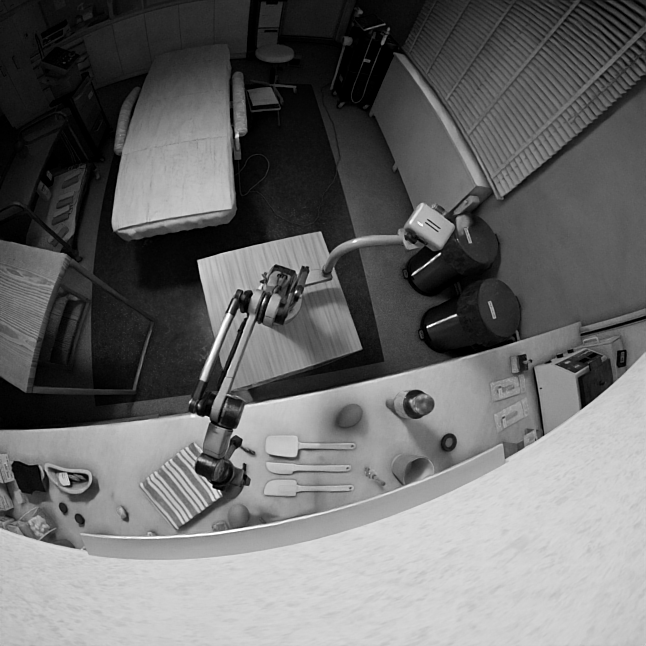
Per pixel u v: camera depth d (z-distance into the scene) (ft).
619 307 2.874
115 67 5.809
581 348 3.202
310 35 8.830
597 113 2.024
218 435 1.369
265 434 2.452
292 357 2.895
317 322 3.021
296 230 6.543
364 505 0.492
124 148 3.739
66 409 4.661
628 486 0.171
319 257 3.181
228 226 6.242
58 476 1.805
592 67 1.570
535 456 0.387
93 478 2.005
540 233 4.182
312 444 2.483
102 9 3.399
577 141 2.788
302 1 6.817
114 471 2.078
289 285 2.238
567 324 3.950
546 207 3.898
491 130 4.266
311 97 7.742
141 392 5.149
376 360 6.261
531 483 0.311
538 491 0.283
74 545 1.729
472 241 4.840
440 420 2.799
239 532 0.438
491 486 0.352
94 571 0.213
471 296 4.794
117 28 4.119
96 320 5.210
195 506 2.138
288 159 6.963
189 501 2.146
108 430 2.151
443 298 6.956
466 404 2.896
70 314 4.896
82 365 4.951
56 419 4.543
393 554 0.263
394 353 6.379
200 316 5.716
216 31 6.095
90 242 5.486
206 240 6.073
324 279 2.824
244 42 6.931
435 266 5.716
